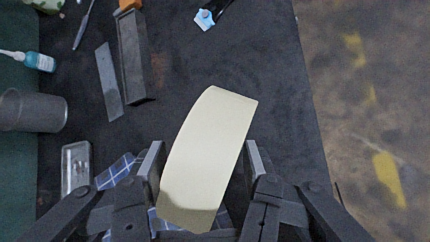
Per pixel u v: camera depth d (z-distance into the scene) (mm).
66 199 94
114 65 508
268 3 367
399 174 967
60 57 601
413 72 986
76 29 584
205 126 133
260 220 79
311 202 94
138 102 464
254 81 362
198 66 411
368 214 998
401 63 1008
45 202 558
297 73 335
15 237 526
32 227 82
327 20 1159
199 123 133
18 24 615
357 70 1077
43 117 515
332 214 88
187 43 428
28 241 77
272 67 352
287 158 328
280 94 342
